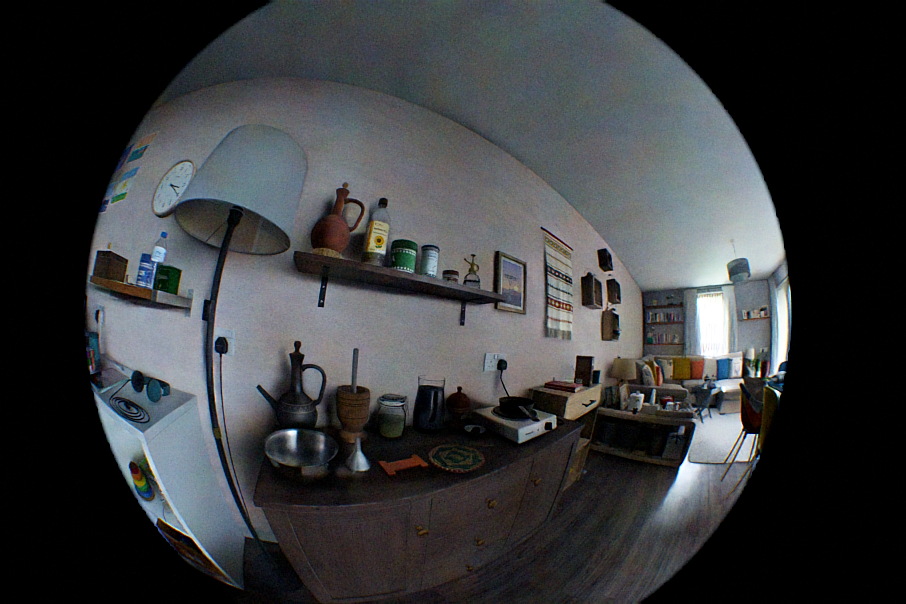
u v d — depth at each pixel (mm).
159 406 199
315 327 673
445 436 720
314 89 607
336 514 292
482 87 746
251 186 283
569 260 1508
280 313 613
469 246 1014
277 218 368
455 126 1042
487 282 1056
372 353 768
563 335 1394
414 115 902
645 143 669
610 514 641
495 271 1089
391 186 830
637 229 1677
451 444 643
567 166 1231
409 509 373
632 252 2205
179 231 370
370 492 360
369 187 782
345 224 613
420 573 354
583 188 1415
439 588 379
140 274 211
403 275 661
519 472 556
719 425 717
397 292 828
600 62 305
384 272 632
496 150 1205
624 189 1214
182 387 370
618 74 313
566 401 945
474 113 954
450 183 985
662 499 487
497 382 1060
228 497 367
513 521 556
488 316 1047
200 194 199
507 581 388
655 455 992
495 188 1149
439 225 937
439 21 321
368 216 779
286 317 623
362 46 446
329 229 568
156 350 306
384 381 782
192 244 416
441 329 914
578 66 406
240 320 536
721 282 1653
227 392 484
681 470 624
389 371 795
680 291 2794
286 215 403
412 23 331
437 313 909
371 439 628
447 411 908
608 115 638
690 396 1801
